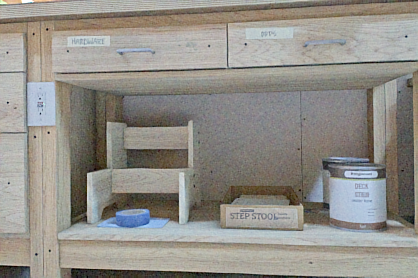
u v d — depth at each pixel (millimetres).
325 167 1462
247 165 1729
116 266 1168
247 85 1369
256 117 1725
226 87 1420
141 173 1451
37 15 1144
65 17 1160
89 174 1296
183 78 1167
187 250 1140
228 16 1117
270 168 1716
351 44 1052
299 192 1699
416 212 1115
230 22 1116
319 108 1690
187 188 1304
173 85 1338
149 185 1447
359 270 1076
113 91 1514
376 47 1043
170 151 1776
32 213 1191
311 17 1086
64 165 1232
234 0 1068
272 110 1716
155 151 1785
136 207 1563
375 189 1147
